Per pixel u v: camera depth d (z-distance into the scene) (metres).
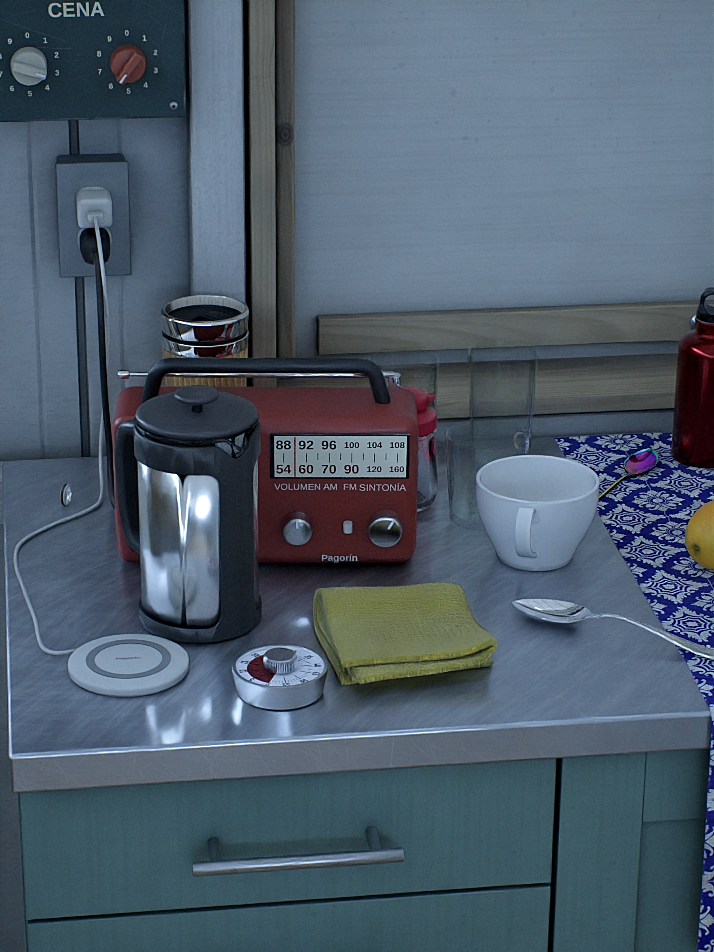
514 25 2.422
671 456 2.435
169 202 2.398
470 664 1.982
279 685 1.933
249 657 1.979
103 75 2.271
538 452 2.444
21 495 2.333
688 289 2.560
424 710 1.940
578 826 1.986
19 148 2.356
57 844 1.924
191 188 2.346
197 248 2.368
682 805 1.993
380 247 2.493
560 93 2.456
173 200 2.398
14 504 2.313
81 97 2.276
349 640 2.003
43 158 2.363
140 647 2.014
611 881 2.012
